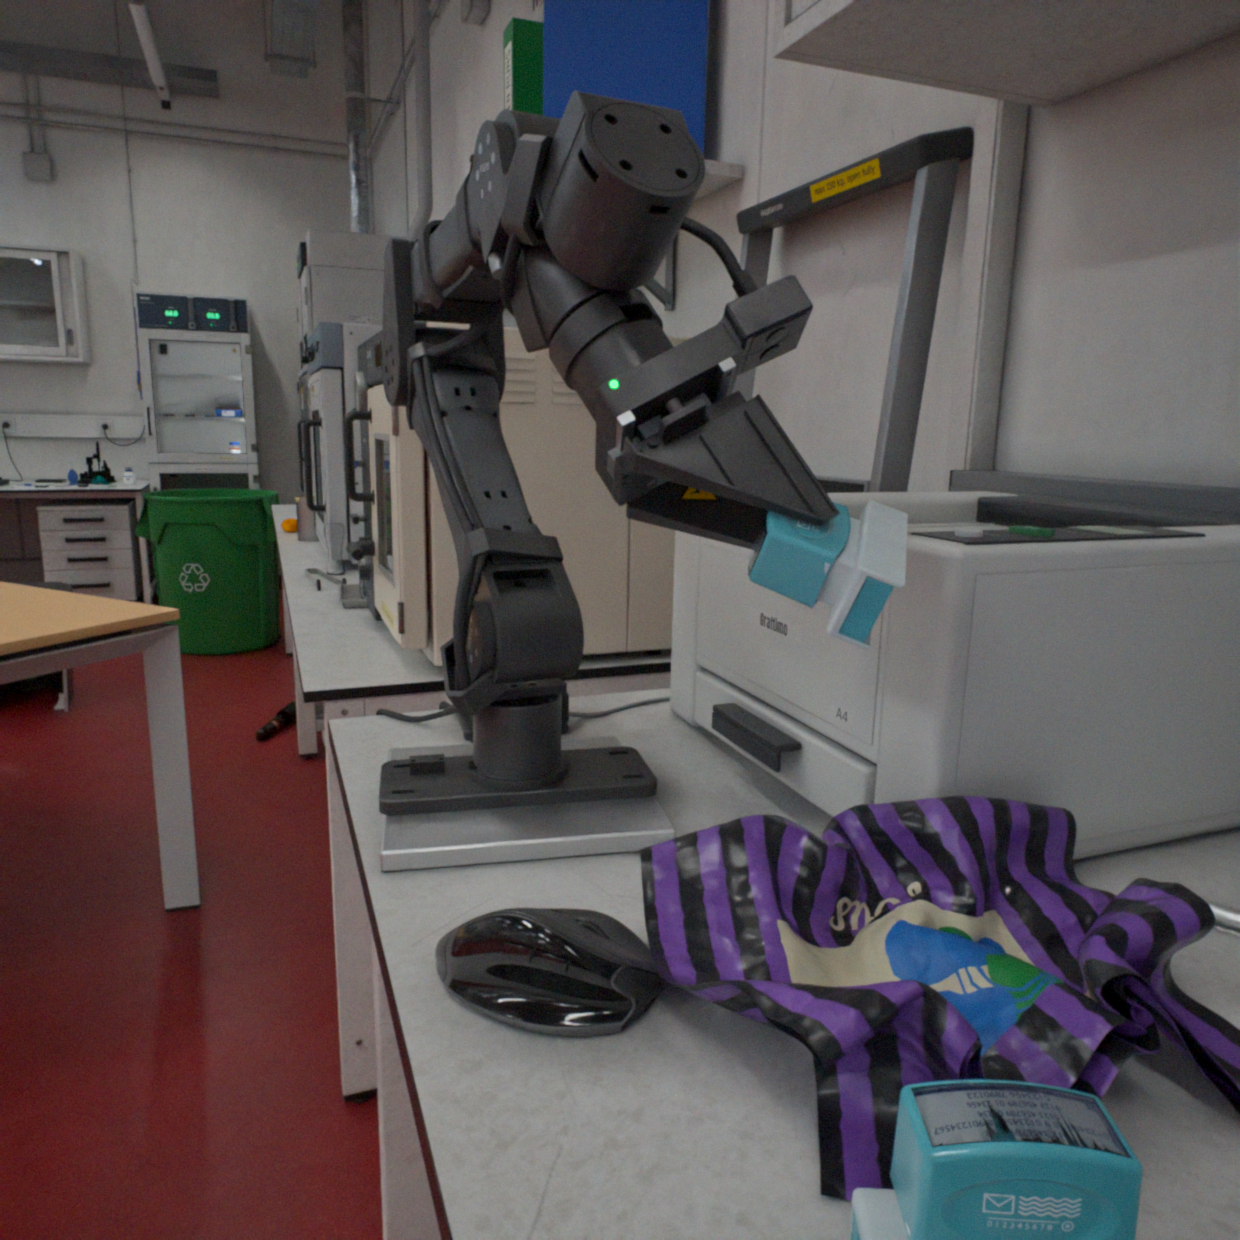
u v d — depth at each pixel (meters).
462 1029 0.410
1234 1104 0.368
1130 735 0.563
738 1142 0.348
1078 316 0.956
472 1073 0.382
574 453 1.527
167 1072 1.668
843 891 0.491
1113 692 0.550
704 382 0.450
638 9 1.593
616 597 1.605
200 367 5.864
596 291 0.471
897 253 1.216
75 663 1.923
